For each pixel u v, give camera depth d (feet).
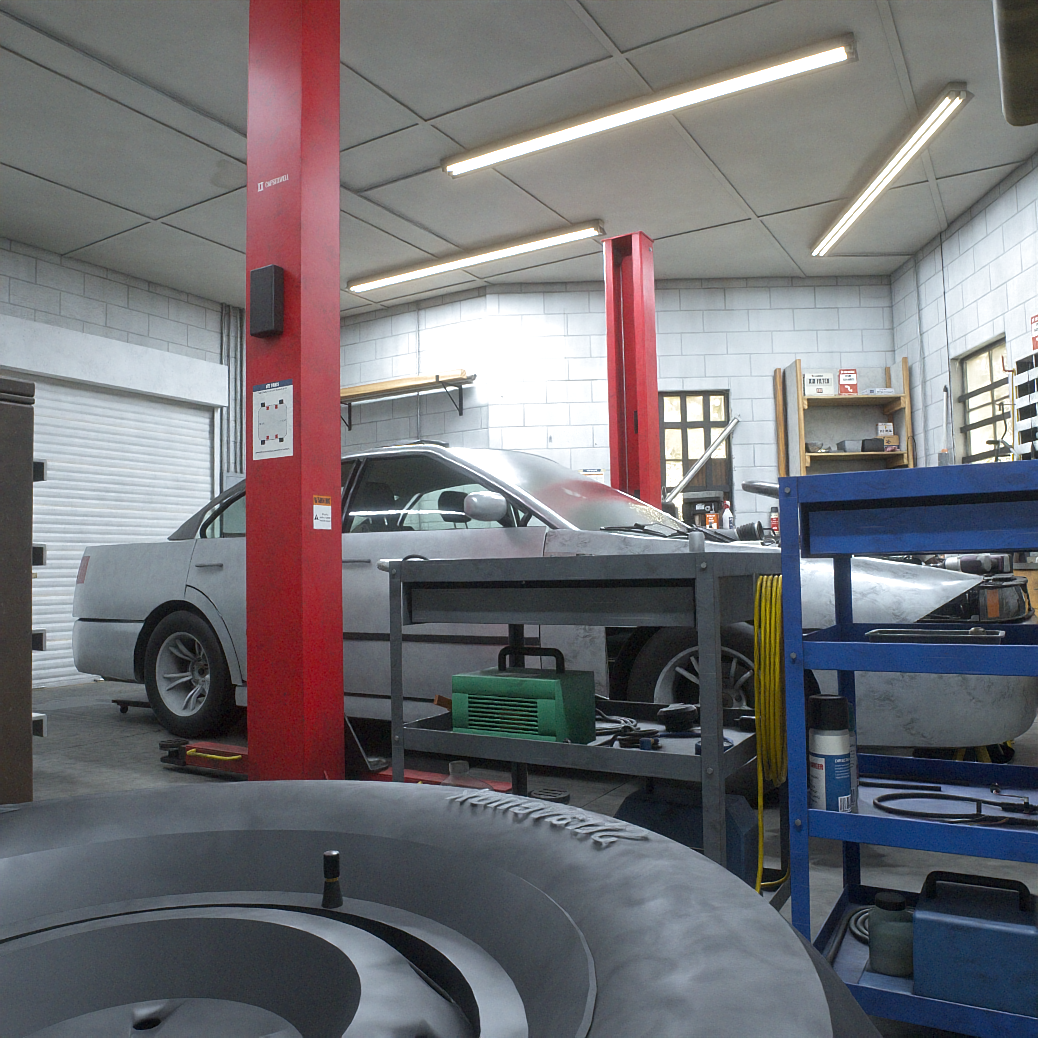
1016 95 0.588
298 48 9.993
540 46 13.719
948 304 21.602
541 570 5.333
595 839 1.689
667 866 1.535
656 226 21.310
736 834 5.267
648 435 18.544
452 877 1.752
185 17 12.679
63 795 10.656
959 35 13.455
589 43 13.660
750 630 9.485
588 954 1.305
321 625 9.850
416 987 1.369
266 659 9.875
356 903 1.799
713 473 25.416
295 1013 1.453
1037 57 0.539
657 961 1.207
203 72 14.151
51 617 21.233
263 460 10.014
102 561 15.979
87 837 1.900
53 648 21.209
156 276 23.964
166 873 1.881
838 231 21.384
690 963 1.172
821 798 4.568
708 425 25.315
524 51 13.848
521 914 1.556
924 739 8.650
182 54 13.617
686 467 25.265
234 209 19.682
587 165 17.954
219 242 21.639
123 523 23.167
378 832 1.939
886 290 25.160
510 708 5.514
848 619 5.860
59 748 13.609
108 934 1.570
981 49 13.832
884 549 4.426
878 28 13.293
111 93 14.655
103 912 1.755
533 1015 1.302
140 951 1.570
